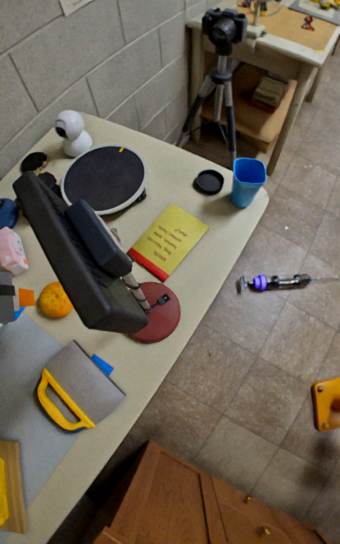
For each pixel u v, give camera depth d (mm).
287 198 1451
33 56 543
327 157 1547
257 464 1010
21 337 516
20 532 365
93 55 696
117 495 649
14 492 395
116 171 591
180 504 609
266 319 1234
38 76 593
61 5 504
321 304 1237
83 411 454
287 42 836
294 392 1109
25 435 447
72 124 579
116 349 501
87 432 449
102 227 200
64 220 196
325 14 939
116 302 175
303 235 1368
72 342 502
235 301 1273
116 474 1029
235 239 564
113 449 437
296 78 928
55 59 601
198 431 1082
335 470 960
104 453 435
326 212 1409
